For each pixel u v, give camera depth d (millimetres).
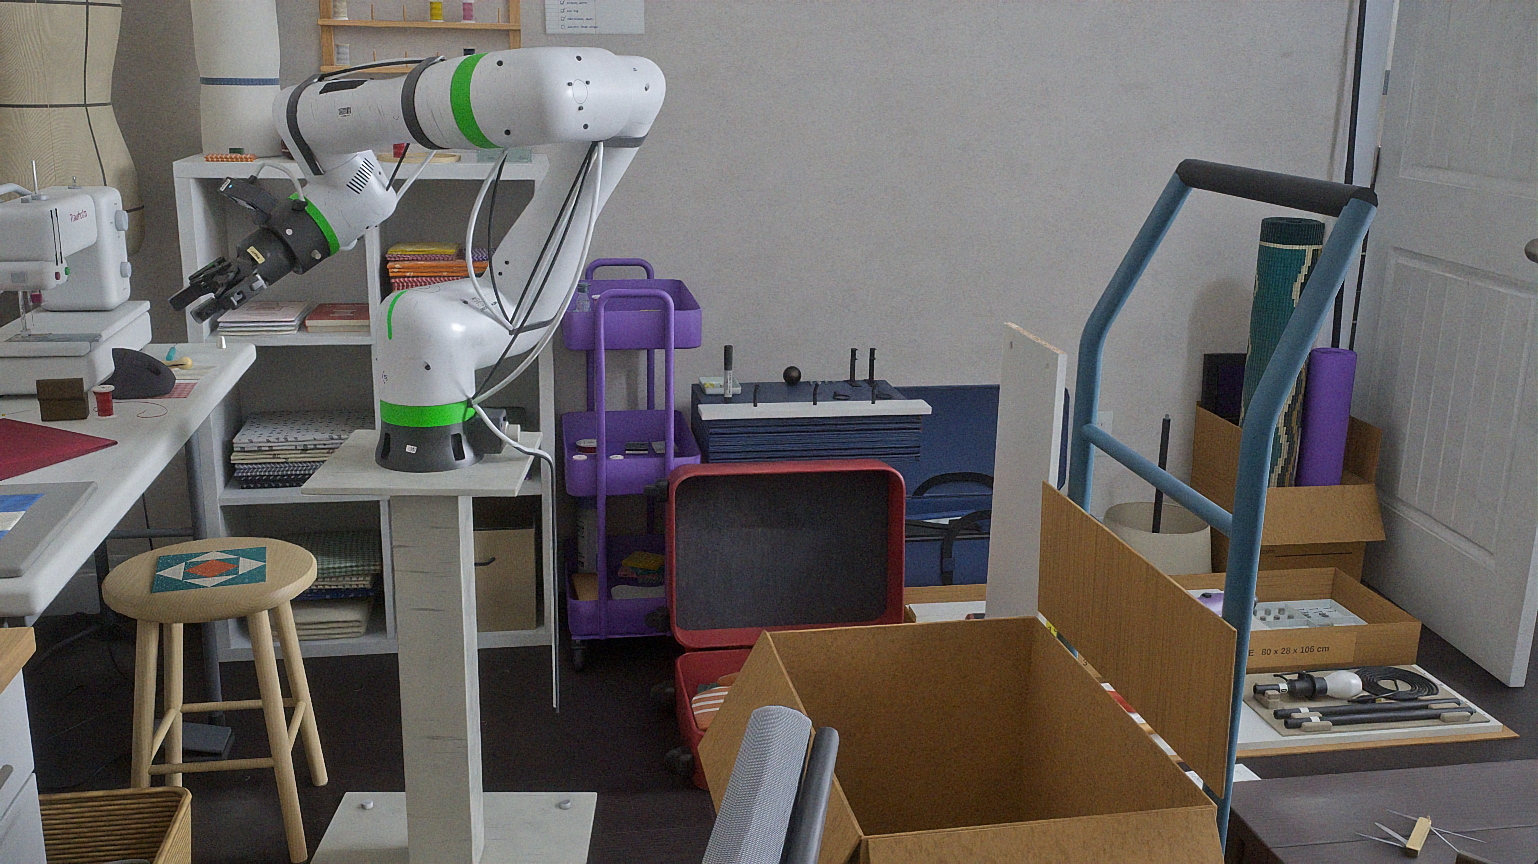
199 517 2532
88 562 3140
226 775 2480
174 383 2161
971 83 3215
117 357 2120
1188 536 3287
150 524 3150
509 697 2801
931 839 1107
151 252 3000
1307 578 3319
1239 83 3328
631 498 3333
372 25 2903
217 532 2861
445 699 2079
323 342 2801
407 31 2974
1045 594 1516
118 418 2020
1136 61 3270
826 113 3175
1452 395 3128
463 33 2995
